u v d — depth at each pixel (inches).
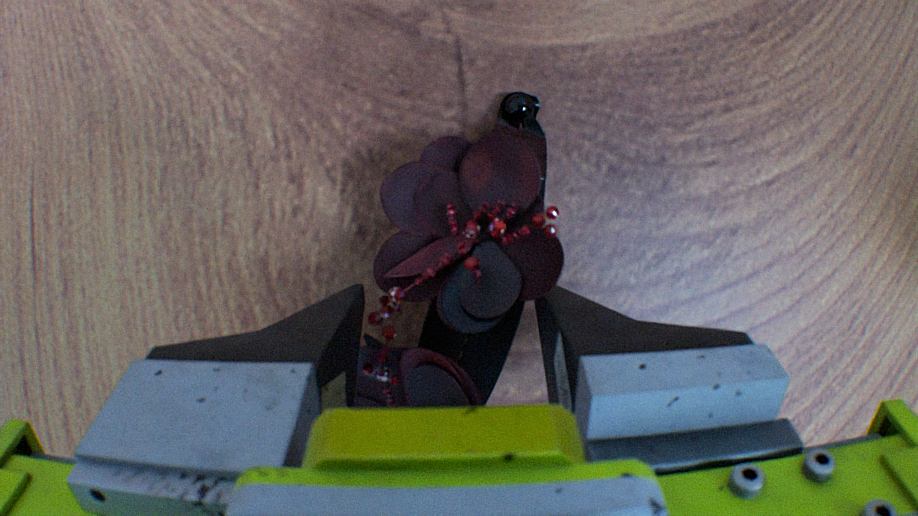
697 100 7.68
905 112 7.96
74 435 7.27
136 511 3.12
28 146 7.03
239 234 7.33
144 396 3.76
